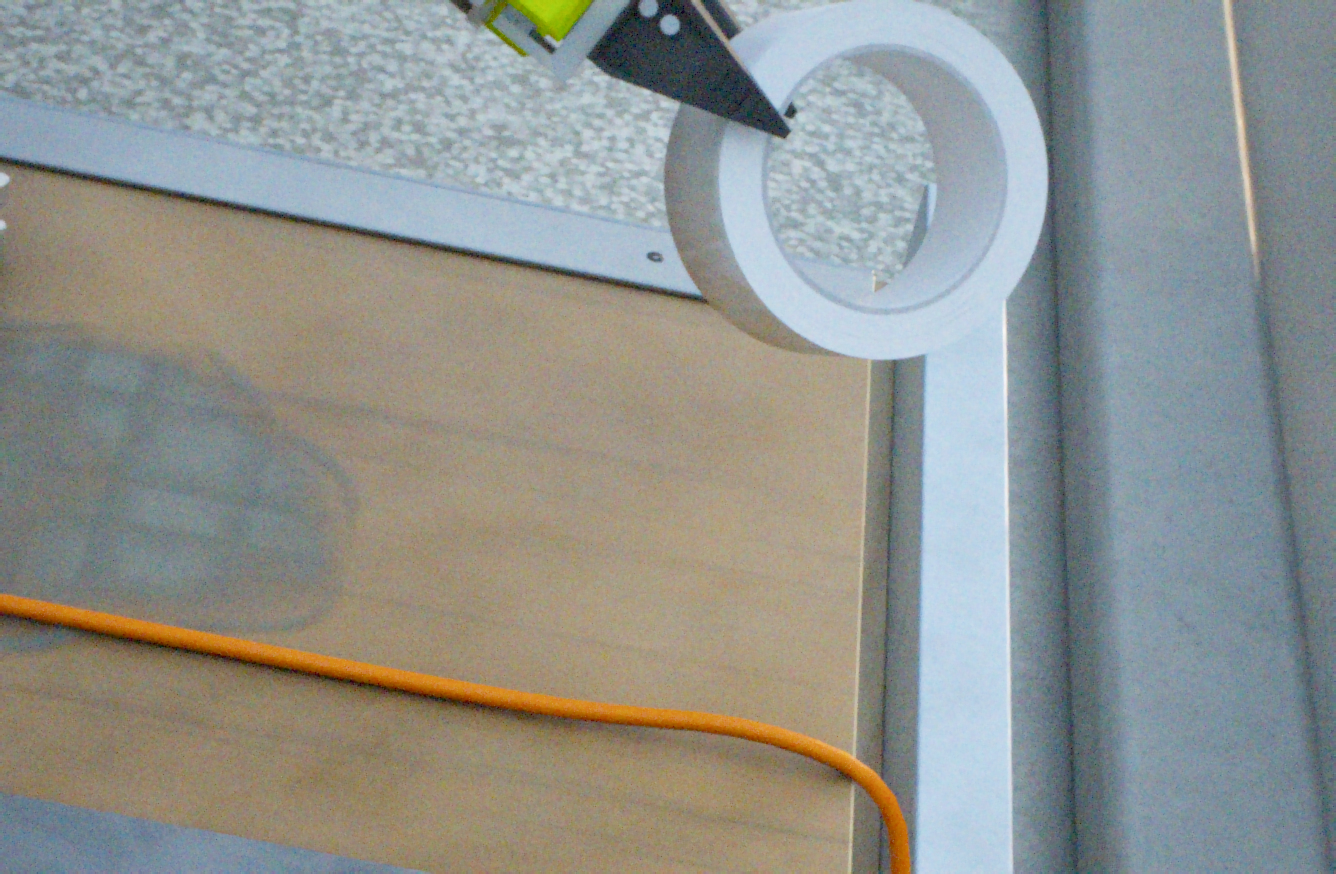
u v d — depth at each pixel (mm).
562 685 1109
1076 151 2711
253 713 1072
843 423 1245
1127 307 2527
